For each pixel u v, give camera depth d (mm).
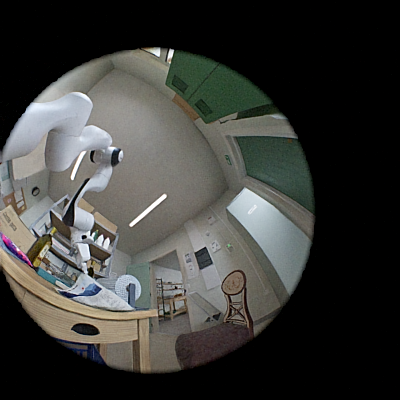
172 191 1742
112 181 1559
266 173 435
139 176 1548
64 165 149
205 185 1669
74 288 162
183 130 1060
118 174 1494
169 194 1777
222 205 1649
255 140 321
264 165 407
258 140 281
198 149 1251
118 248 2817
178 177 1581
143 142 1199
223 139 746
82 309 91
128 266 2423
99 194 1685
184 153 1316
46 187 1253
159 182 1631
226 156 953
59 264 1018
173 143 1217
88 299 131
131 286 317
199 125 903
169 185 1670
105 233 1180
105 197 1737
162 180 1610
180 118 918
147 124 1004
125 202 1835
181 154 1330
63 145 103
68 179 1371
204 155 1308
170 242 2252
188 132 1074
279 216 304
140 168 1465
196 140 1152
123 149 1241
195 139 1142
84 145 180
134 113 852
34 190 779
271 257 250
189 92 219
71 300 90
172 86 222
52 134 60
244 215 808
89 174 1412
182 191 1746
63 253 462
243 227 778
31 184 628
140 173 1518
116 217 2046
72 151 145
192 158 1363
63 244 1368
